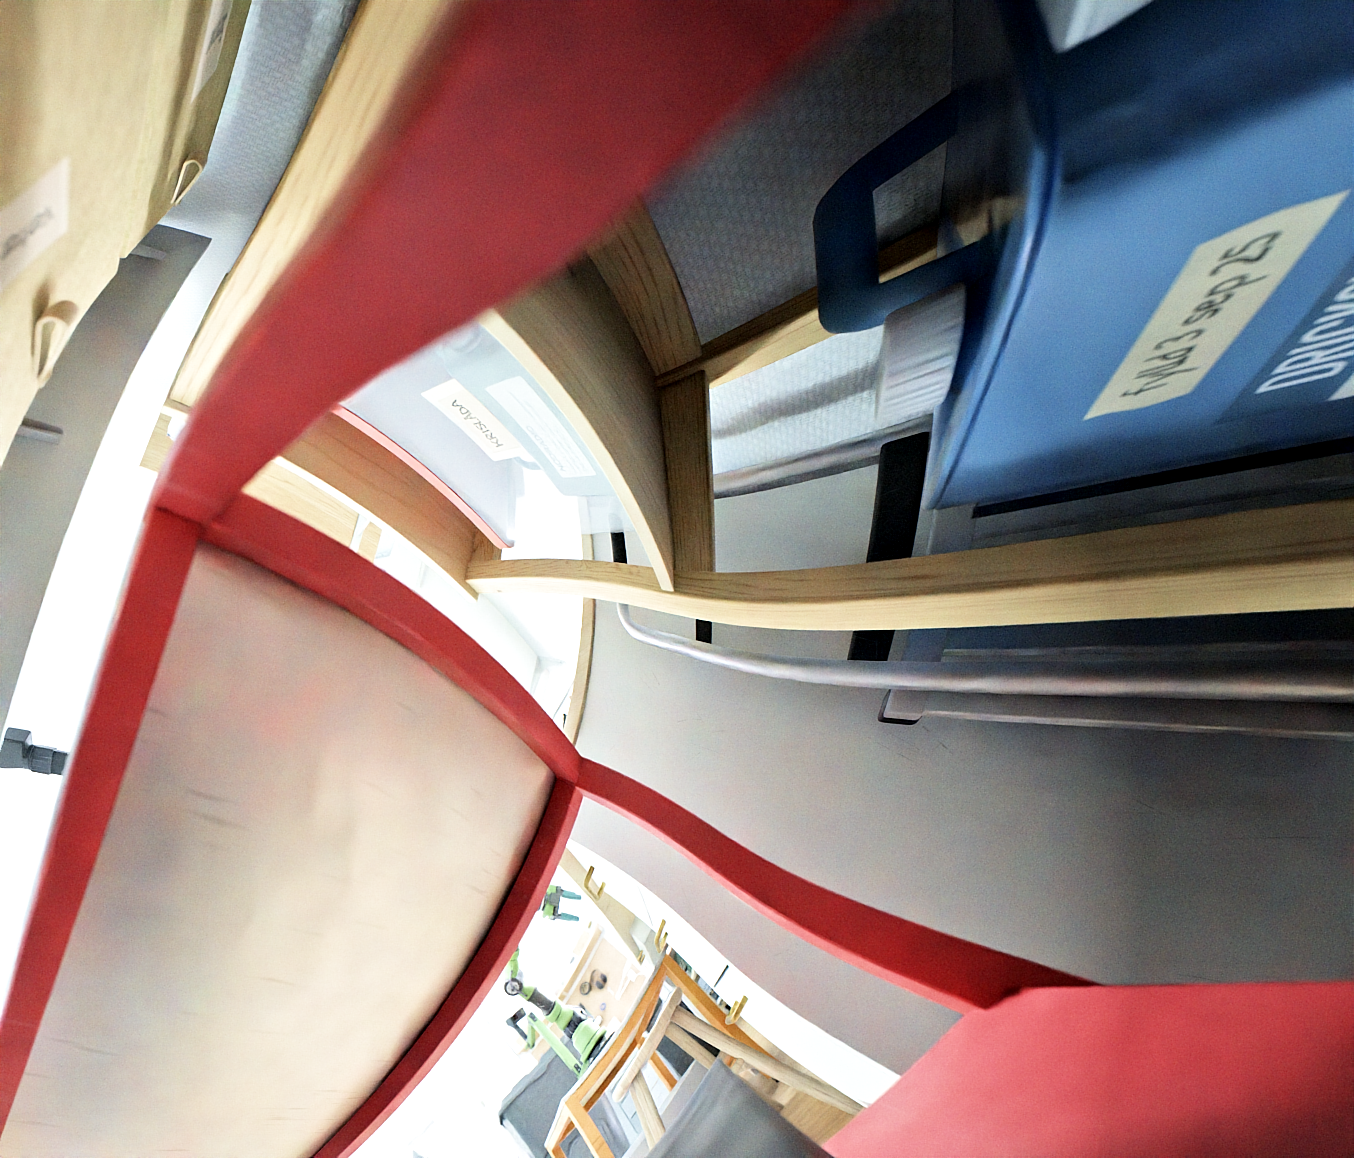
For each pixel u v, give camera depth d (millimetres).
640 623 157
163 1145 415
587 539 202
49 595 1804
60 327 130
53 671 1945
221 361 74
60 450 280
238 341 57
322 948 316
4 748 718
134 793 264
